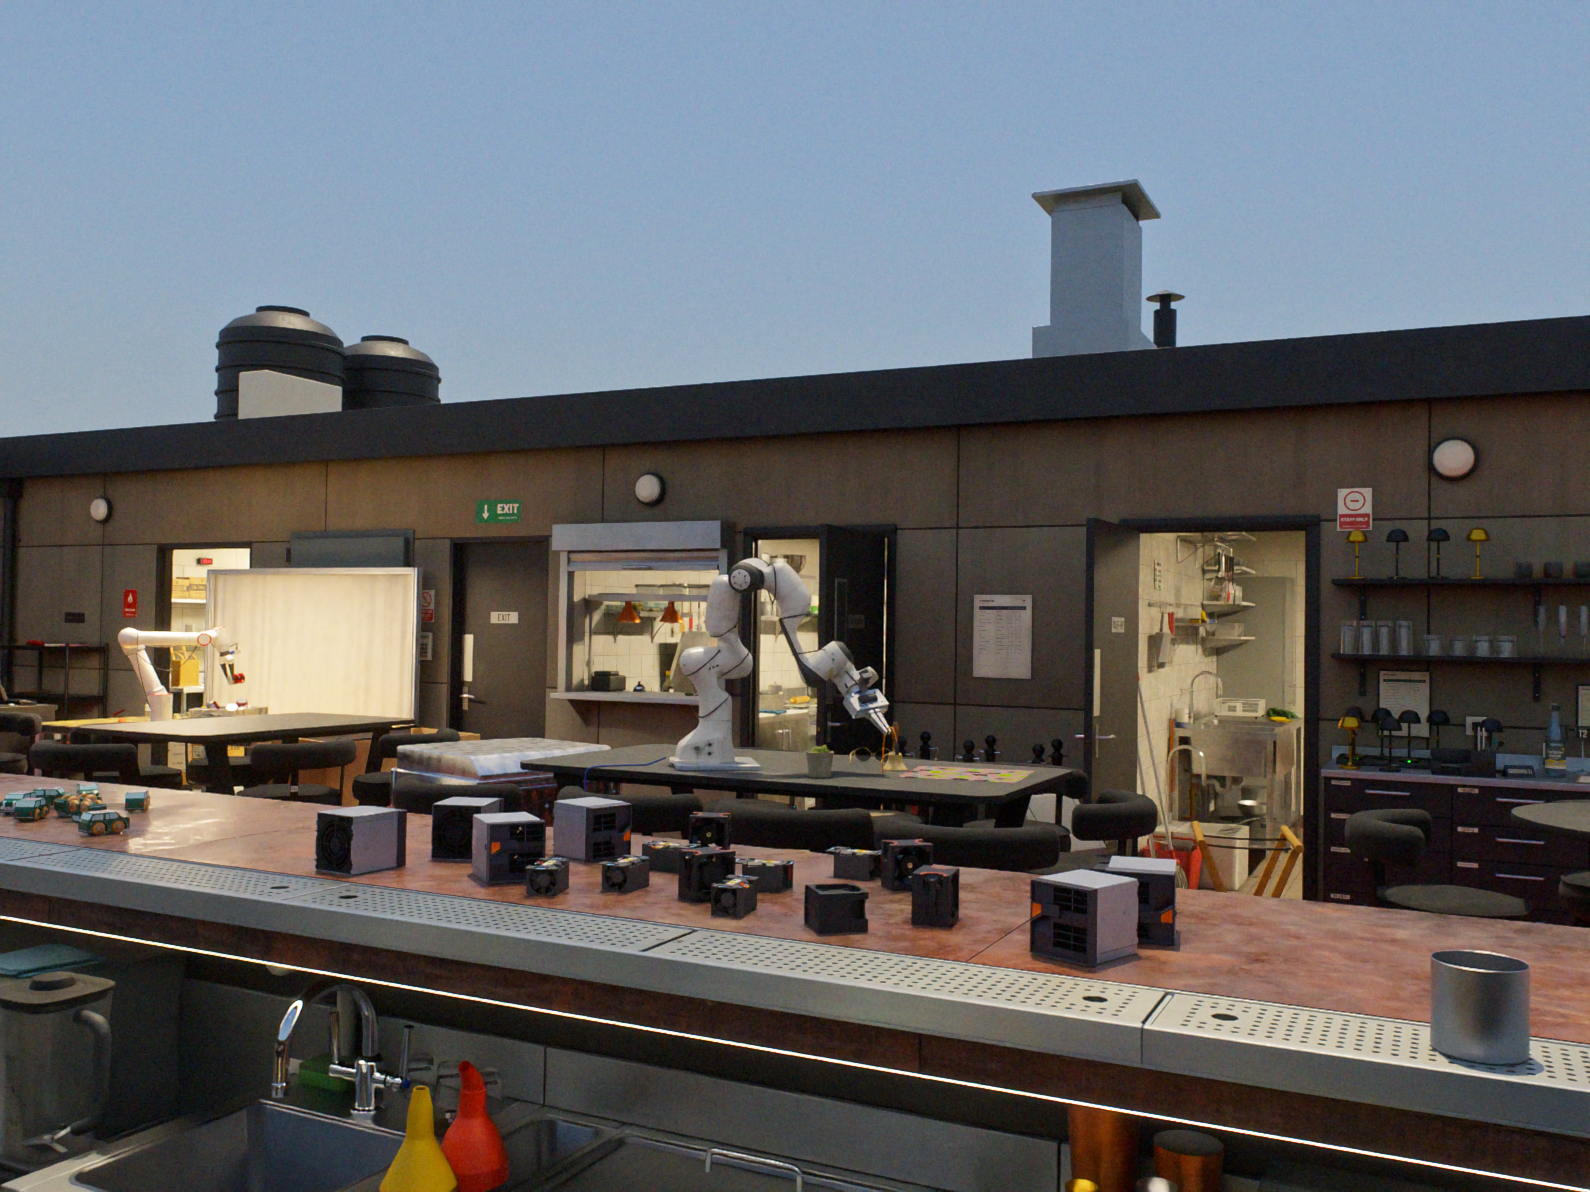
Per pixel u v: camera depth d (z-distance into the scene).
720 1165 1.839
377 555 8.860
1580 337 5.716
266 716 6.478
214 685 9.363
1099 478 6.807
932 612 7.186
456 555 8.680
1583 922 3.997
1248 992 1.435
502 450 8.400
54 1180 1.729
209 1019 2.346
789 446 7.593
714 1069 1.917
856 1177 1.781
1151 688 7.957
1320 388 6.171
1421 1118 1.203
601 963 1.587
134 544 10.001
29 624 10.510
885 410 7.129
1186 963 1.558
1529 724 5.931
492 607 8.595
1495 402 6.024
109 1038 1.856
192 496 9.735
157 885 1.927
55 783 3.077
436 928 1.699
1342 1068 1.227
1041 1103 1.706
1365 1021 1.342
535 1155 1.955
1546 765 5.549
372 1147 1.918
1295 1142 1.571
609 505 8.124
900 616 7.267
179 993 2.379
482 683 8.614
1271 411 6.447
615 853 2.200
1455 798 5.515
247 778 6.541
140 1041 2.308
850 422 7.218
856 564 6.918
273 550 9.360
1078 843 5.137
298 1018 1.863
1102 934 1.552
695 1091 1.911
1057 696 6.873
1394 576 6.043
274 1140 2.002
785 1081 1.866
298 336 12.038
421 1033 2.135
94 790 2.740
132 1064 2.295
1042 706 6.906
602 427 7.930
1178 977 1.493
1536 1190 1.461
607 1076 1.978
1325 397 6.161
